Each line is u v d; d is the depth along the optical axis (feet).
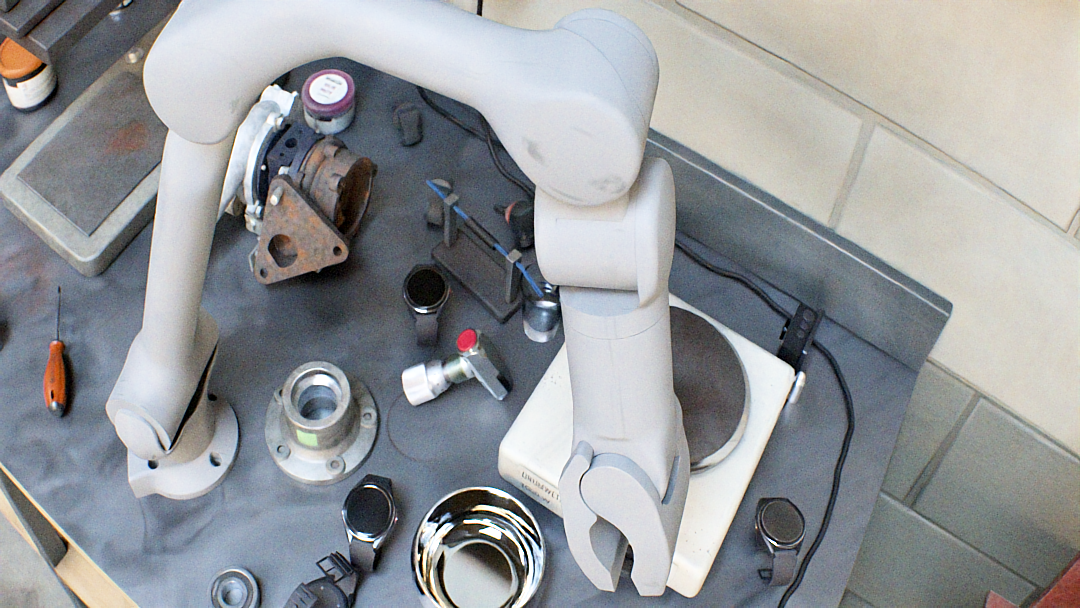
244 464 2.883
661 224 1.708
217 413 2.891
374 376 3.109
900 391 3.285
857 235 3.222
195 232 2.056
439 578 2.731
